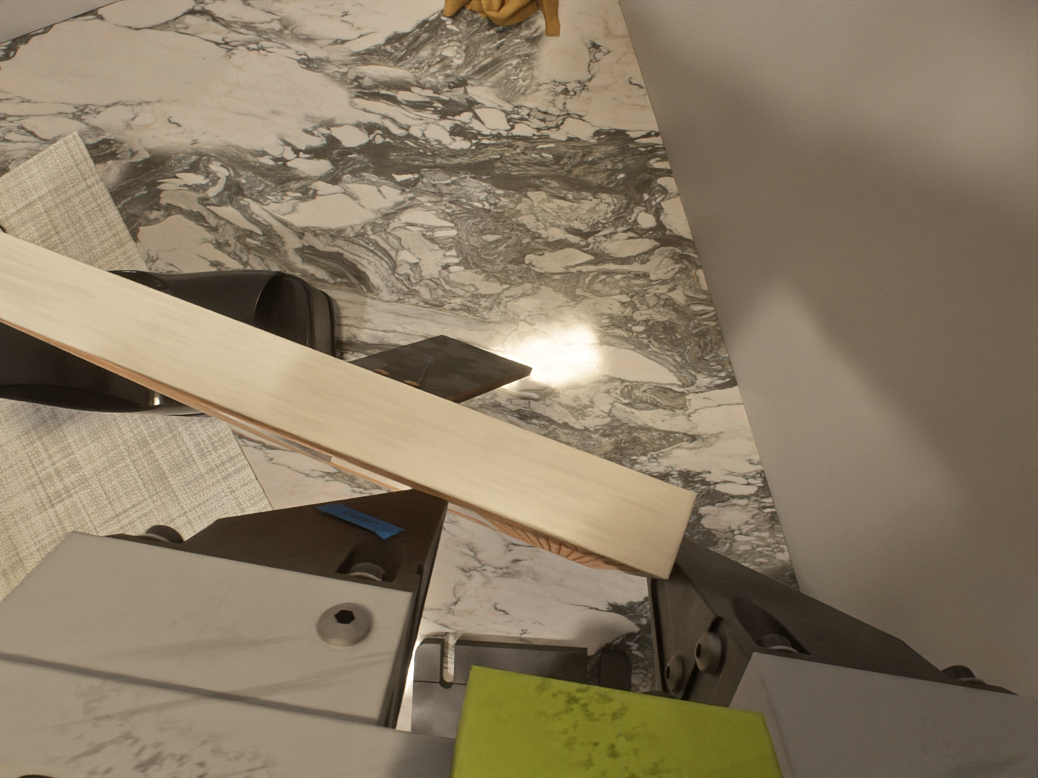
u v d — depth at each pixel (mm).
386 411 116
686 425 426
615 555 110
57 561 81
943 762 81
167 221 450
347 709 72
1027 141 129
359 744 68
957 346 174
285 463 441
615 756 60
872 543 274
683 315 428
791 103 229
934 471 205
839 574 330
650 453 427
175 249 449
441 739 70
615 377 430
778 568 421
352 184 442
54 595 77
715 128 317
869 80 178
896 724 85
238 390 117
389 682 78
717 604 112
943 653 236
